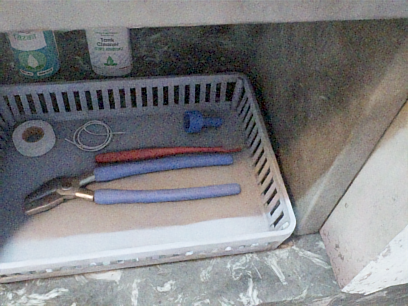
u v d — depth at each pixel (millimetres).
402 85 288
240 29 615
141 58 632
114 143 528
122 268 438
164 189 478
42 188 466
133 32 666
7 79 585
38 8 165
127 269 438
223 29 689
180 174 508
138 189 491
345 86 331
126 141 532
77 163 506
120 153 508
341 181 386
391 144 333
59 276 428
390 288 460
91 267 420
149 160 500
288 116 457
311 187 413
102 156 504
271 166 464
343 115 338
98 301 416
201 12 179
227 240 400
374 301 497
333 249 449
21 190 478
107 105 539
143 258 422
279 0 181
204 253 438
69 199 476
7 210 462
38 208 452
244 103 546
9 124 526
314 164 401
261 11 184
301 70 412
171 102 554
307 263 457
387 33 272
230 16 183
